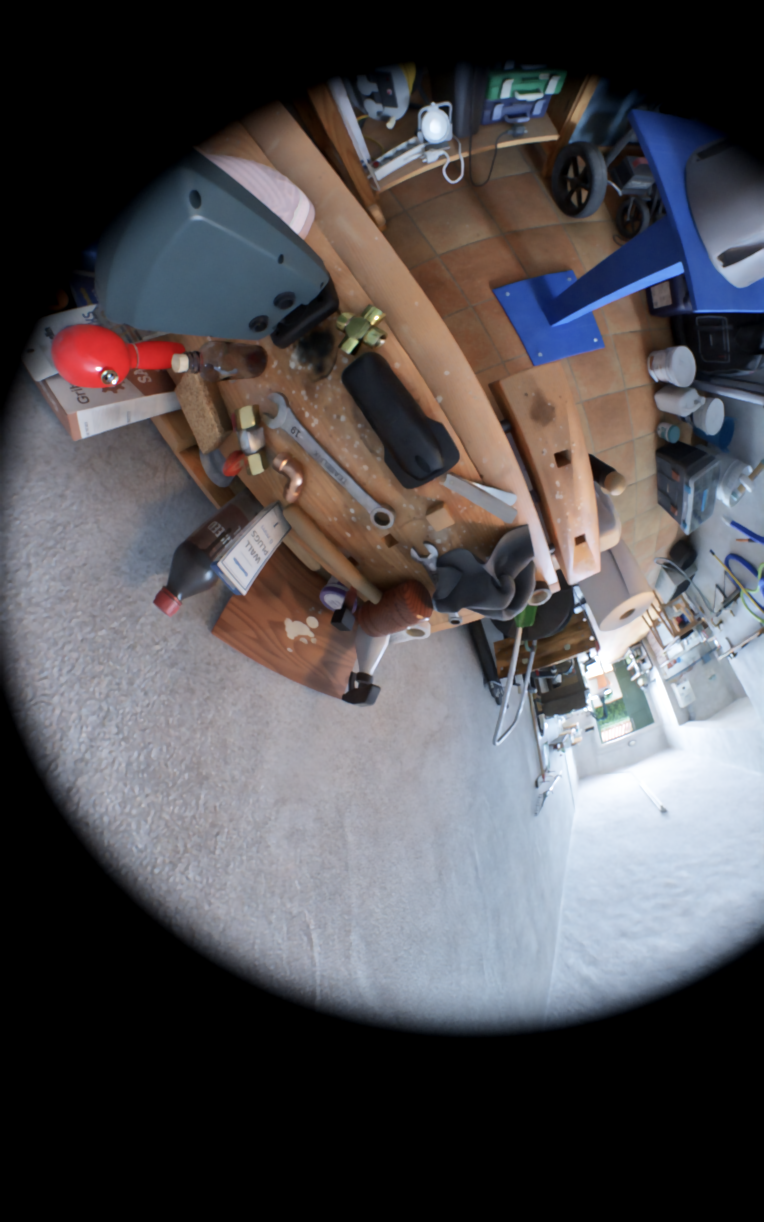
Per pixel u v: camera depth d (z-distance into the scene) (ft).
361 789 0.725
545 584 1.169
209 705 0.331
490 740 2.515
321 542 0.799
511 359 2.352
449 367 0.507
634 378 2.320
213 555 0.462
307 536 0.757
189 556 0.351
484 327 1.999
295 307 0.214
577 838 2.430
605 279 0.660
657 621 7.160
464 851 0.752
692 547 5.004
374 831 0.519
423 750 1.435
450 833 0.863
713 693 5.811
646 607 1.855
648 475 3.639
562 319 1.586
